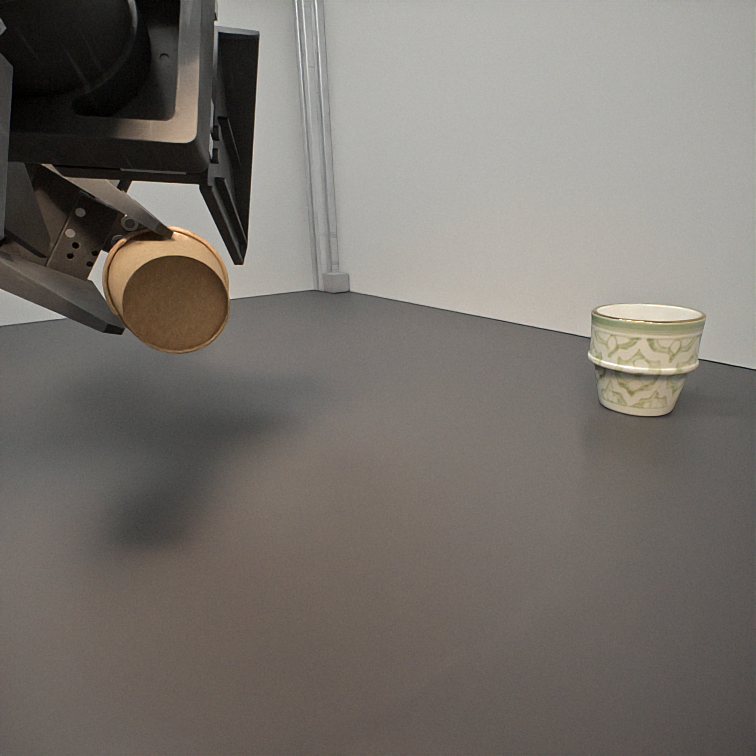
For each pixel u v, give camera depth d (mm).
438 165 701
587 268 542
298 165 937
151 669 161
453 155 674
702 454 287
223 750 135
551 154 551
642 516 231
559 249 566
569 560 204
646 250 486
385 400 389
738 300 429
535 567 201
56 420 372
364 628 174
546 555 207
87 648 170
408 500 251
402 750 134
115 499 262
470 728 139
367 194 859
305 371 470
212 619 180
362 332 622
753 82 392
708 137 424
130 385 447
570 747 133
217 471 287
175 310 279
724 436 308
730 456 283
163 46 177
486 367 463
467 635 169
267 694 151
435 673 156
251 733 140
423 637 169
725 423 326
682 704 143
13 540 230
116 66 160
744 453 286
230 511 247
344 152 893
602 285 531
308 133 906
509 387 408
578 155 525
